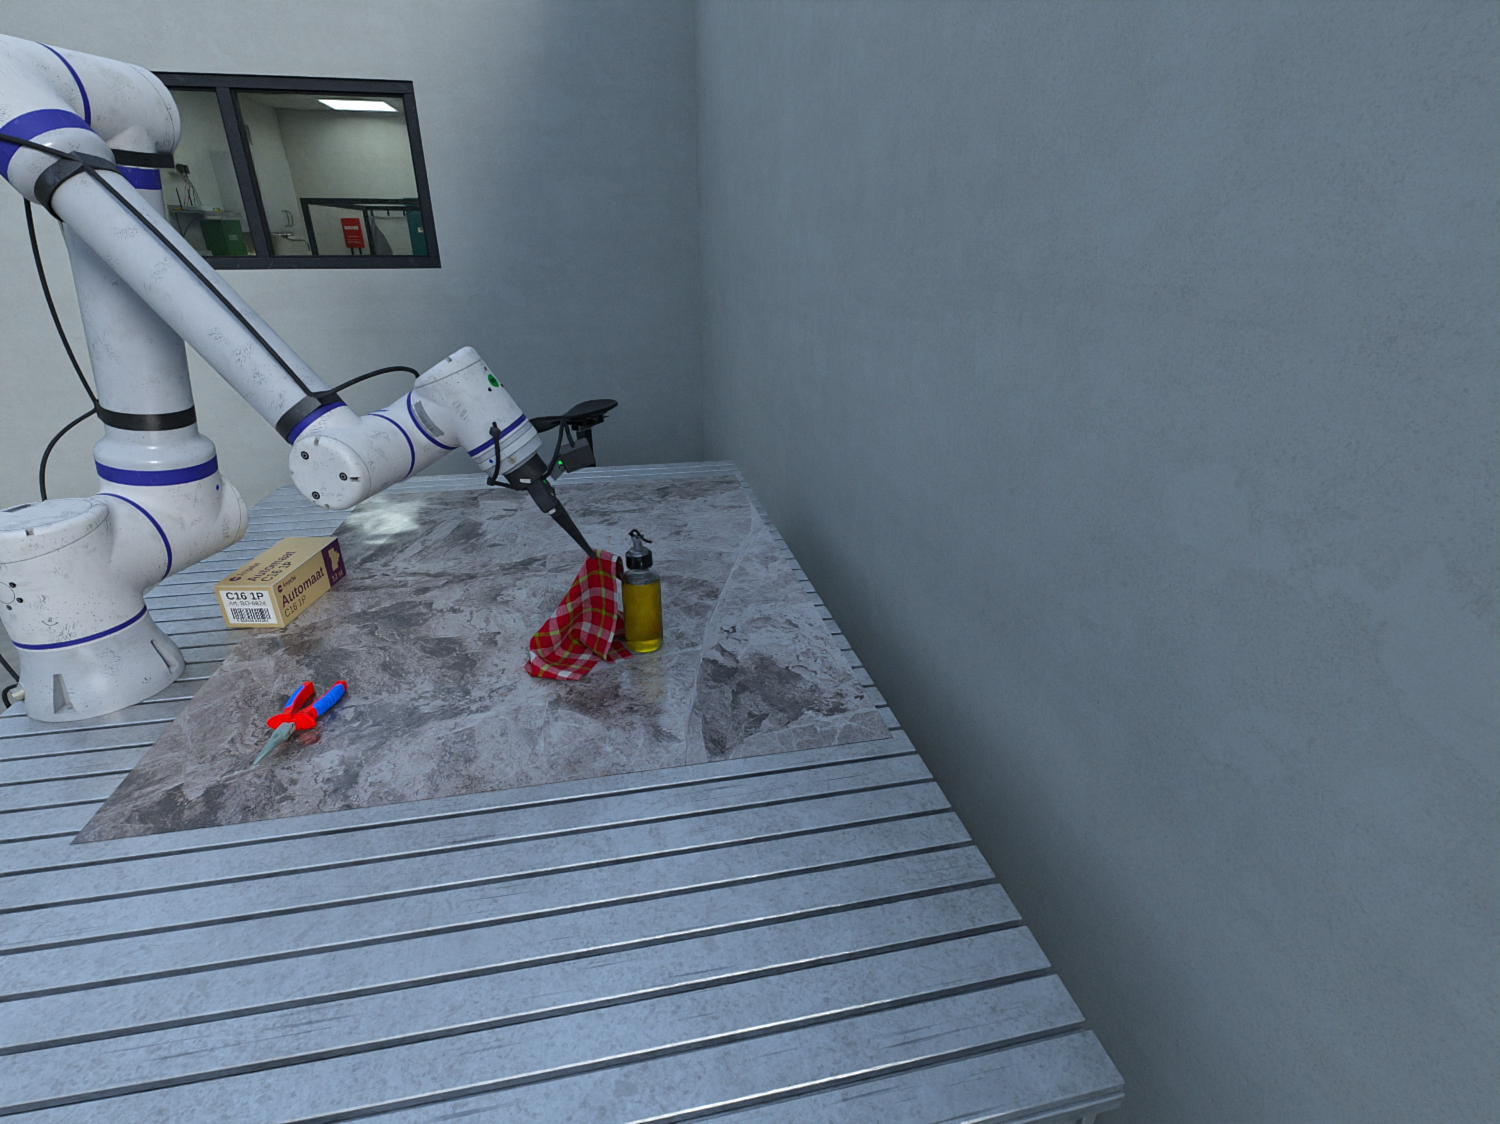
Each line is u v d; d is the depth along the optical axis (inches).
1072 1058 24.47
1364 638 23.12
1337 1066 25.14
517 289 145.67
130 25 116.43
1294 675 25.69
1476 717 20.17
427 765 37.69
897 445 58.60
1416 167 20.44
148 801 34.95
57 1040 24.58
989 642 46.79
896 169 54.31
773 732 40.56
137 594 42.90
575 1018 25.60
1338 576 23.81
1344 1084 24.92
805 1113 22.86
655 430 163.80
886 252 57.44
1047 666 40.66
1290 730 26.02
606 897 30.35
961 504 48.92
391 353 145.31
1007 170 40.29
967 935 29.39
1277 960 27.28
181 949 27.76
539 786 36.42
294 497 75.59
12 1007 25.47
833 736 40.29
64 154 31.65
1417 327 20.82
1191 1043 32.01
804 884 31.08
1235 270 26.63
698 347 158.37
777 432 97.46
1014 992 26.65
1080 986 39.98
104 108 35.44
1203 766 30.15
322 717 41.29
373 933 28.59
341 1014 25.56
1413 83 20.30
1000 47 39.86
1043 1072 24.05
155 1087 23.53
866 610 69.08
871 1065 24.24
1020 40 38.04
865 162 60.00
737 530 68.25
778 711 42.36
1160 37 28.99
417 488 78.61
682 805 35.33
